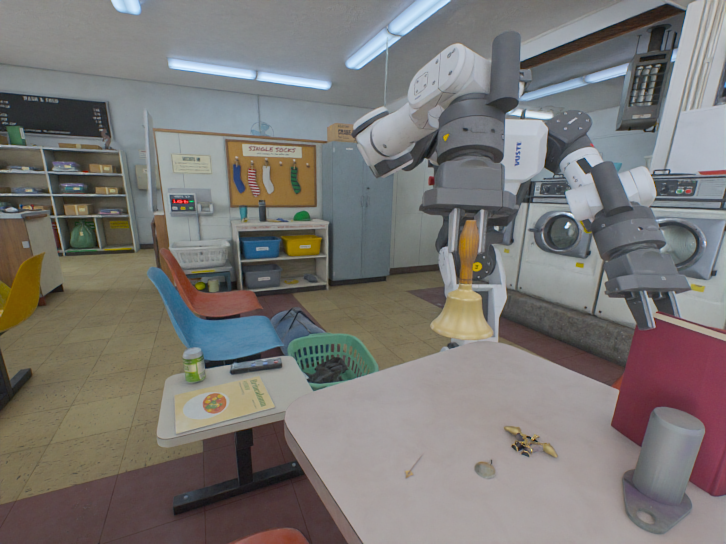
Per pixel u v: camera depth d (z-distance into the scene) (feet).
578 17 11.749
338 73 17.629
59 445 4.893
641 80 13.669
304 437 1.824
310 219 12.160
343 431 1.874
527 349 8.130
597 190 1.909
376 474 1.591
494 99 1.412
